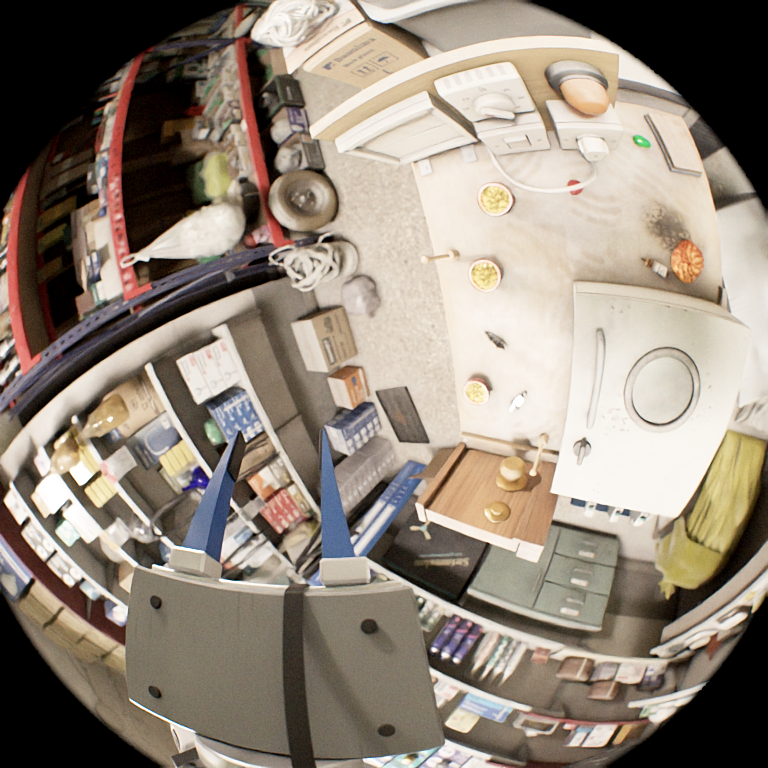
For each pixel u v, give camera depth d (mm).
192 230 707
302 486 1625
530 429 485
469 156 275
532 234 303
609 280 262
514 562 1292
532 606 1018
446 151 291
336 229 1377
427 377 1584
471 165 287
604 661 521
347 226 1322
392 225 1167
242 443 156
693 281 155
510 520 402
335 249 1275
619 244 222
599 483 301
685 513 729
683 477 191
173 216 1070
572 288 309
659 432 205
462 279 420
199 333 1240
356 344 1822
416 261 1214
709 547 386
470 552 1595
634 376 208
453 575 1503
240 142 811
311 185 1106
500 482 477
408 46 105
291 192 1065
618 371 225
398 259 1267
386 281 1391
